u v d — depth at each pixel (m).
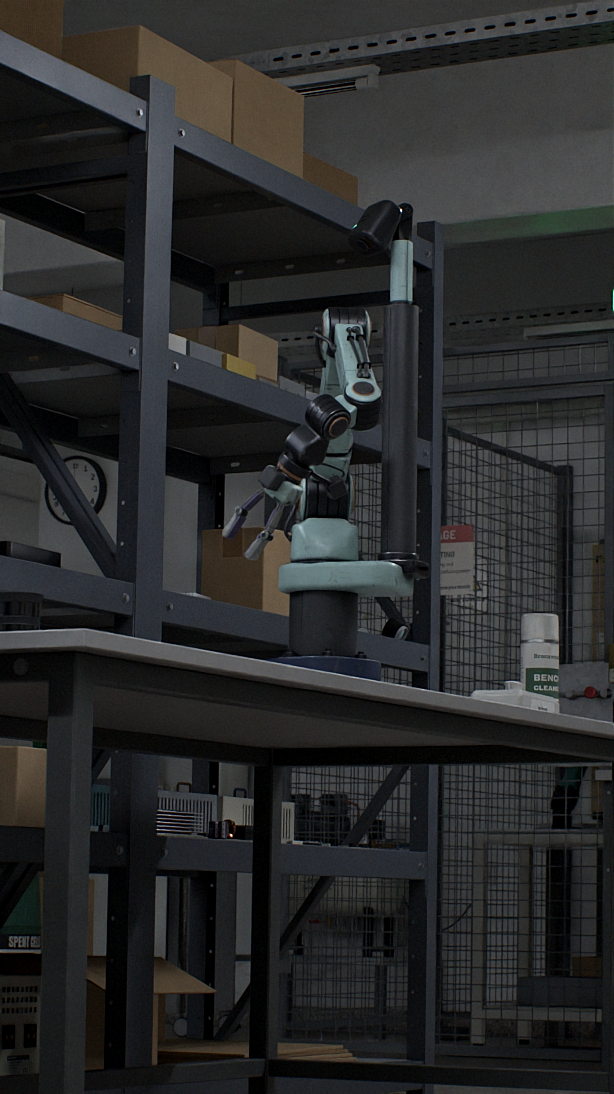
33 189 5.244
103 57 5.283
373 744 4.804
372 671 3.952
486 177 8.176
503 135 8.166
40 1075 3.114
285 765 4.962
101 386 5.480
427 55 6.319
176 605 5.077
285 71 6.467
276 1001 4.938
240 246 6.179
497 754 4.763
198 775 6.233
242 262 6.331
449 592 8.254
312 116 8.495
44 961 3.131
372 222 4.031
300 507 4.010
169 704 3.959
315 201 5.636
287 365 8.631
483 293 10.939
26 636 3.162
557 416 10.678
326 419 3.611
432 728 3.976
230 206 5.722
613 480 8.047
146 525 4.991
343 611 3.969
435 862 5.964
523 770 10.594
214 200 5.743
